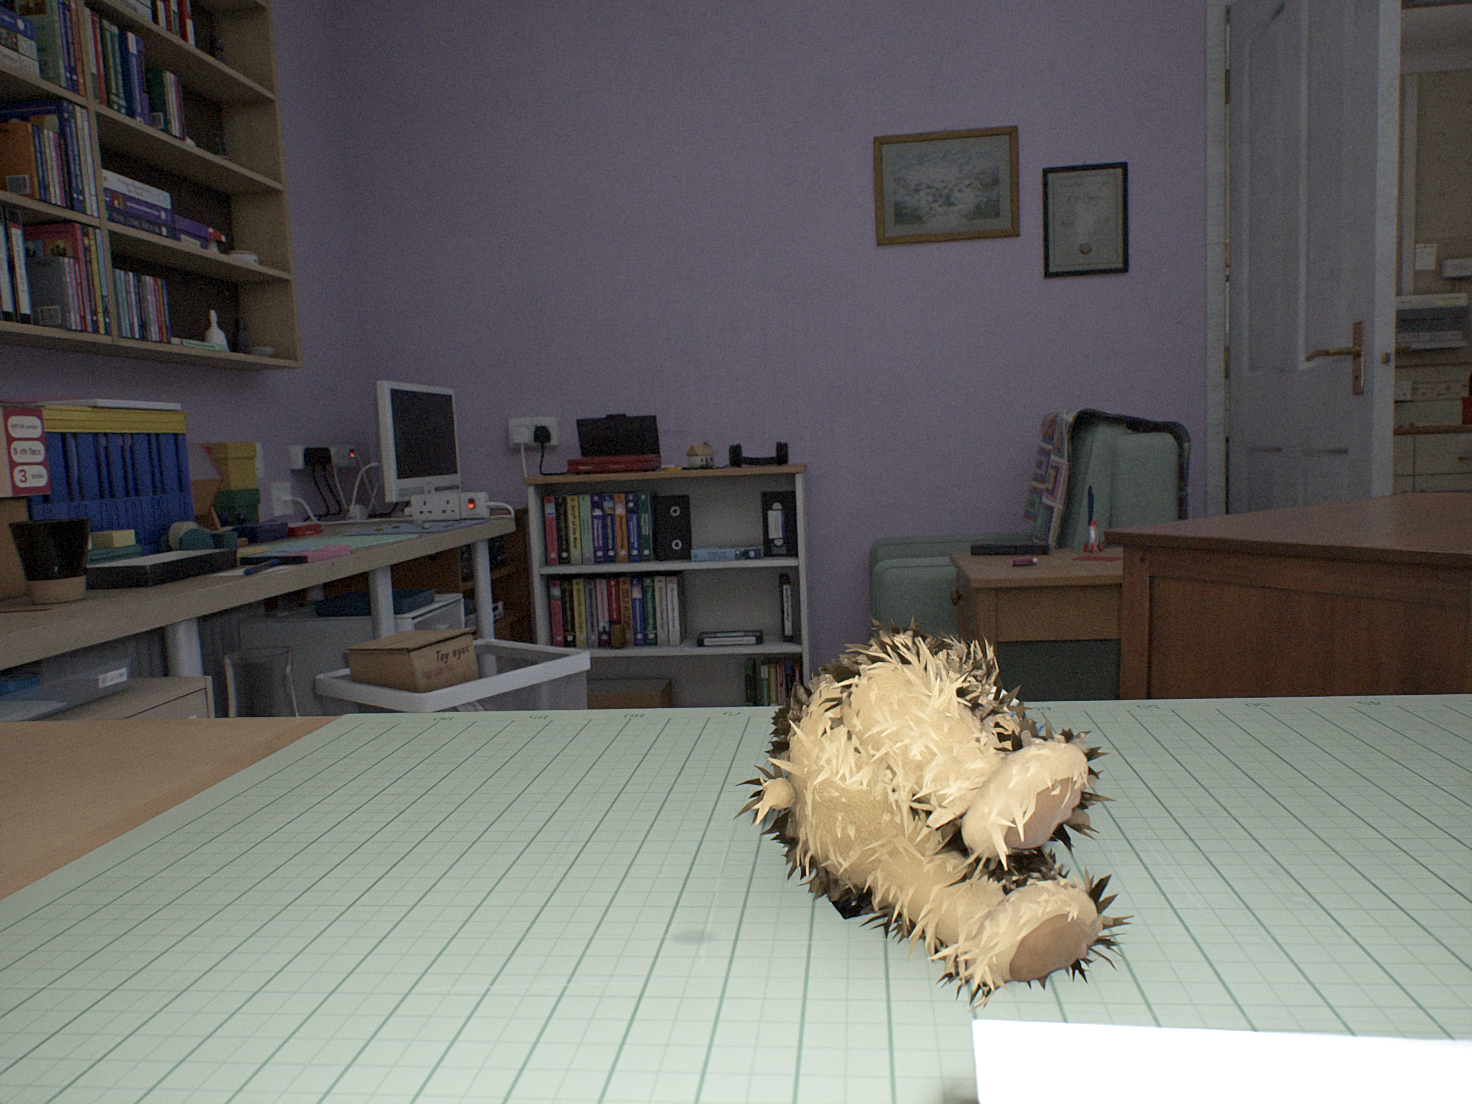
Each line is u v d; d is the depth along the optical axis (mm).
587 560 3011
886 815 287
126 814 418
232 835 380
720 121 2993
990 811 254
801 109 2965
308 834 377
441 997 259
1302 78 2387
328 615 2045
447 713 546
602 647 3029
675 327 3069
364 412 3179
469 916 304
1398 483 4449
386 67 3078
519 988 262
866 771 280
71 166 1820
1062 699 2398
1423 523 1286
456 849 356
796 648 2917
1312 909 284
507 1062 230
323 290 2958
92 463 1513
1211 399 2918
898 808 288
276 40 2758
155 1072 233
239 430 2533
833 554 3091
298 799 417
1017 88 2898
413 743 492
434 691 1413
